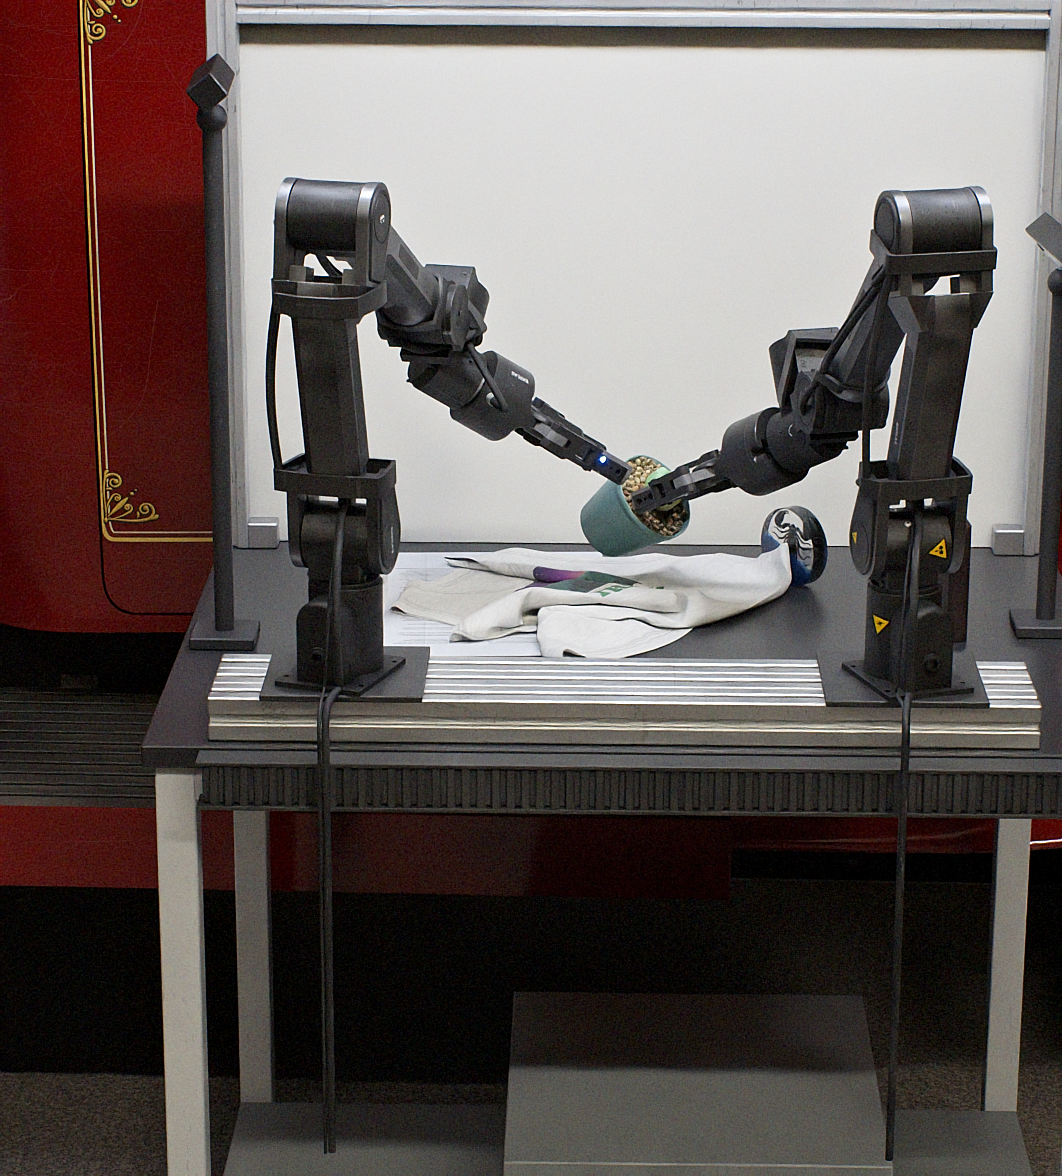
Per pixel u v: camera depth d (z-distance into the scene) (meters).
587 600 3.104
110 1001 4.323
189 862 2.840
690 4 3.194
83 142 3.598
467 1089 4.076
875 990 4.368
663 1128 3.130
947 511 2.795
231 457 3.344
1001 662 2.899
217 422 3.004
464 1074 4.117
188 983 2.874
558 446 3.027
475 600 3.192
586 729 2.800
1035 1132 3.971
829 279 3.303
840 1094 3.202
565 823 3.556
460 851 3.571
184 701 2.909
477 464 3.366
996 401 3.337
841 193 3.277
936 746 2.800
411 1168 3.386
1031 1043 4.212
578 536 3.386
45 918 4.588
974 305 2.682
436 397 3.034
